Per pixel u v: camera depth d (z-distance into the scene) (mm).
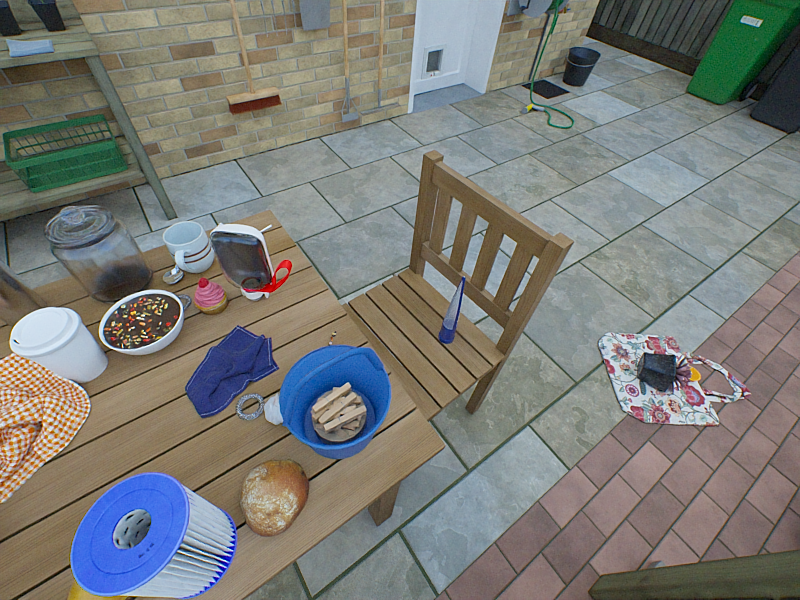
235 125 2323
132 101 1948
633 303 1870
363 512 1212
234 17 1896
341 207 2208
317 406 615
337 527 567
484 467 1324
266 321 790
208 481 593
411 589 1094
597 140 2935
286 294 840
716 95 3488
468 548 1167
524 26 3138
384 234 2079
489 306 1064
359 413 612
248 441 633
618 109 3335
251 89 2161
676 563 1175
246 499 533
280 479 544
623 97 3512
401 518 1208
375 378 632
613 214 2327
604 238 2174
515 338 1042
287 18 2104
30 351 581
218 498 576
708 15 3697
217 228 695
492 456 1350
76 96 1808
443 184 981
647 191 2519
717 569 739
